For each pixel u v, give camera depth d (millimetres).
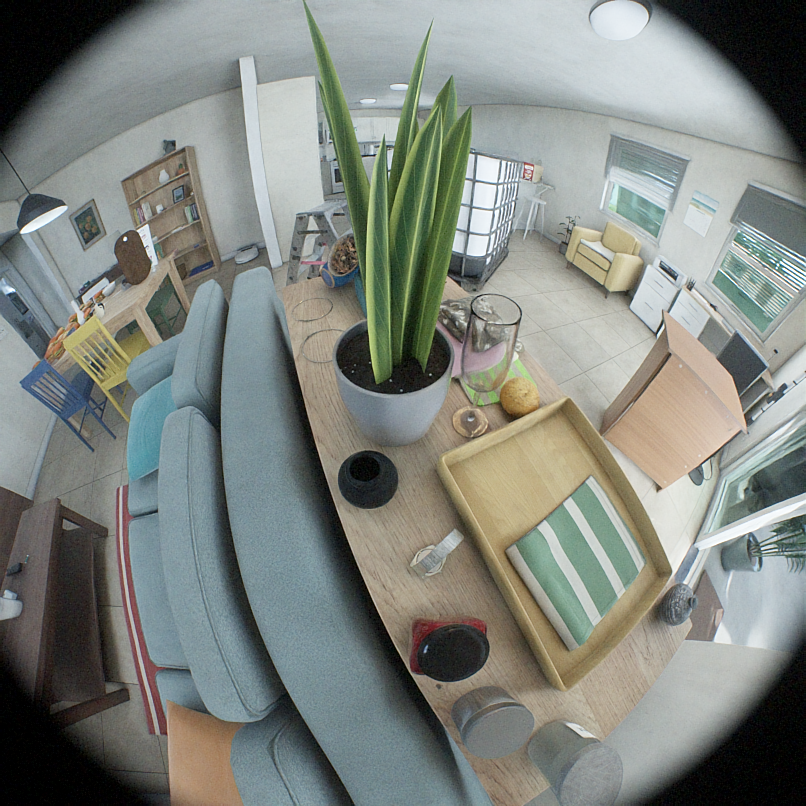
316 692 178
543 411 398
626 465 1167
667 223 1444
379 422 323
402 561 301
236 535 310
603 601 222
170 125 1026
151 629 355
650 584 216
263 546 303
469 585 278
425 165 133
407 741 130
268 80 1165
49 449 1041
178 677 283
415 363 330
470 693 175
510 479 358
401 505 347
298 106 1279
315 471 492
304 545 311
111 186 1090
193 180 1647
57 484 871
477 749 85
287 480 367
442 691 184
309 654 216
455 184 166
